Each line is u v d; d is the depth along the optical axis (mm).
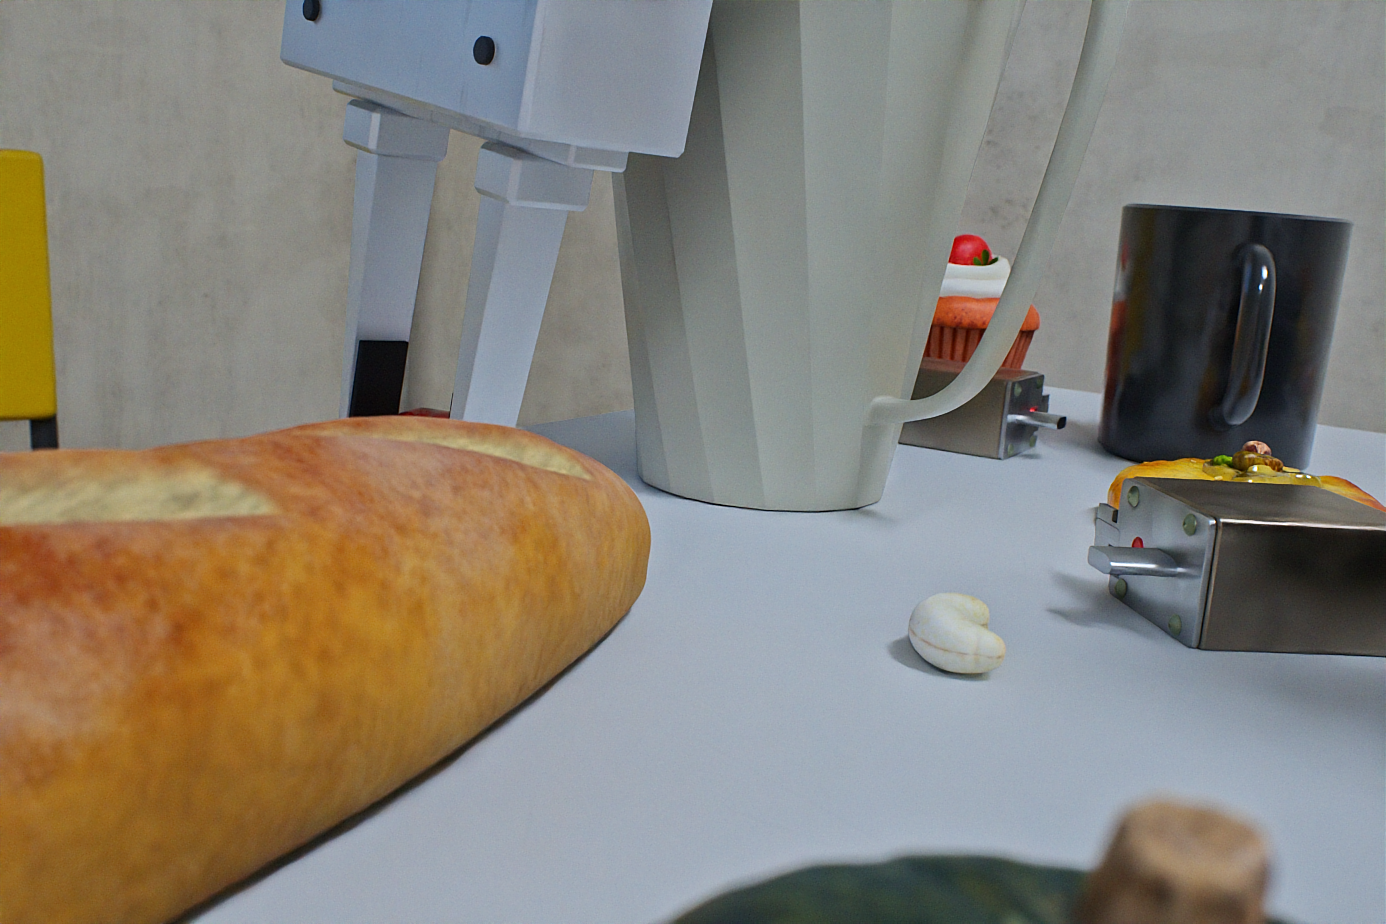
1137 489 338
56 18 1376
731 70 375
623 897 183
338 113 1699
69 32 1390
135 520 164
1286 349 518
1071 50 1379
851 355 401
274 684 168
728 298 394
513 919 176
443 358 1837
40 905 141
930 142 388
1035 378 547
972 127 400
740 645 288
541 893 183
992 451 526
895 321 405
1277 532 306
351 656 181
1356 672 303
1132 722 262
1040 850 206
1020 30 1402
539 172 331
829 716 253
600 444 495
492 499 225
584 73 310
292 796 175
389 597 191
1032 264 373
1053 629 317
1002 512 436
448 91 324
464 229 1795
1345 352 1283
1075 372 1412
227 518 174
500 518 224
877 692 267
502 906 179
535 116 305
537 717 242
